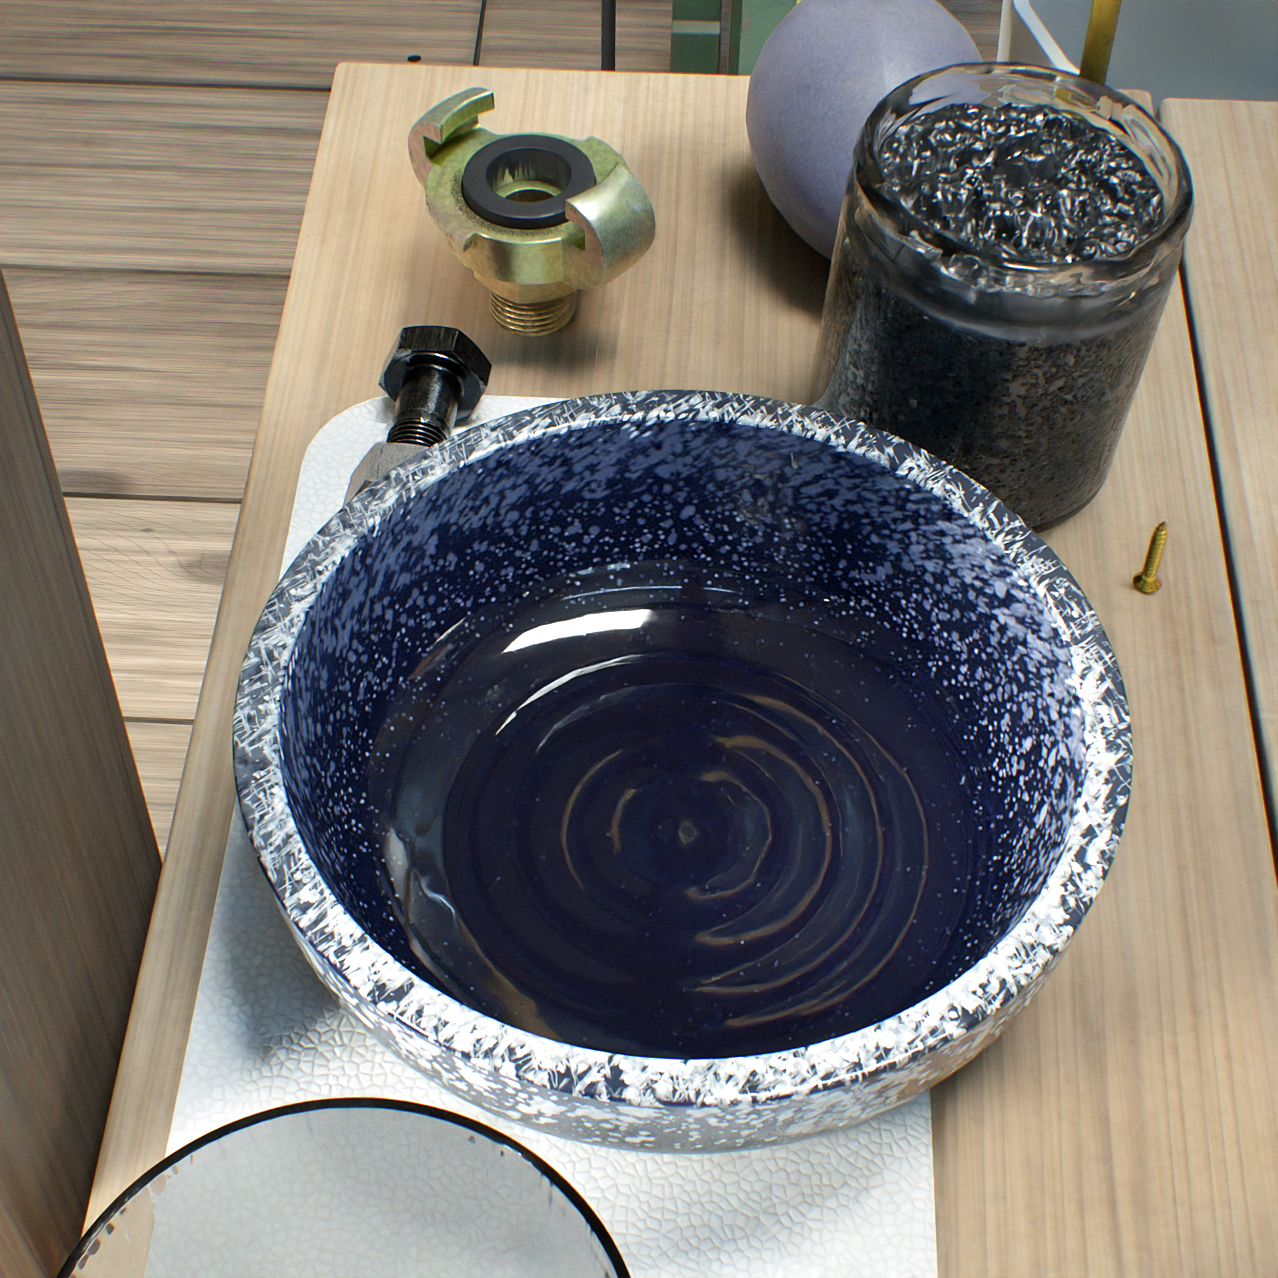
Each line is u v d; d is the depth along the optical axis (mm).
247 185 1542
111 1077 438
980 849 424
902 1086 364
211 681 470
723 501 455
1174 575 490
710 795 436
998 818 425
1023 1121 406
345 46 1644
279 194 1536
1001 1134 404
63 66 1626
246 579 488
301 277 550
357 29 1657
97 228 1512
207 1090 407
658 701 451
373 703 436
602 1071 352
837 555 453
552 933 416
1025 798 416
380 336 537
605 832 430
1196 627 480
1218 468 514
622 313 543
